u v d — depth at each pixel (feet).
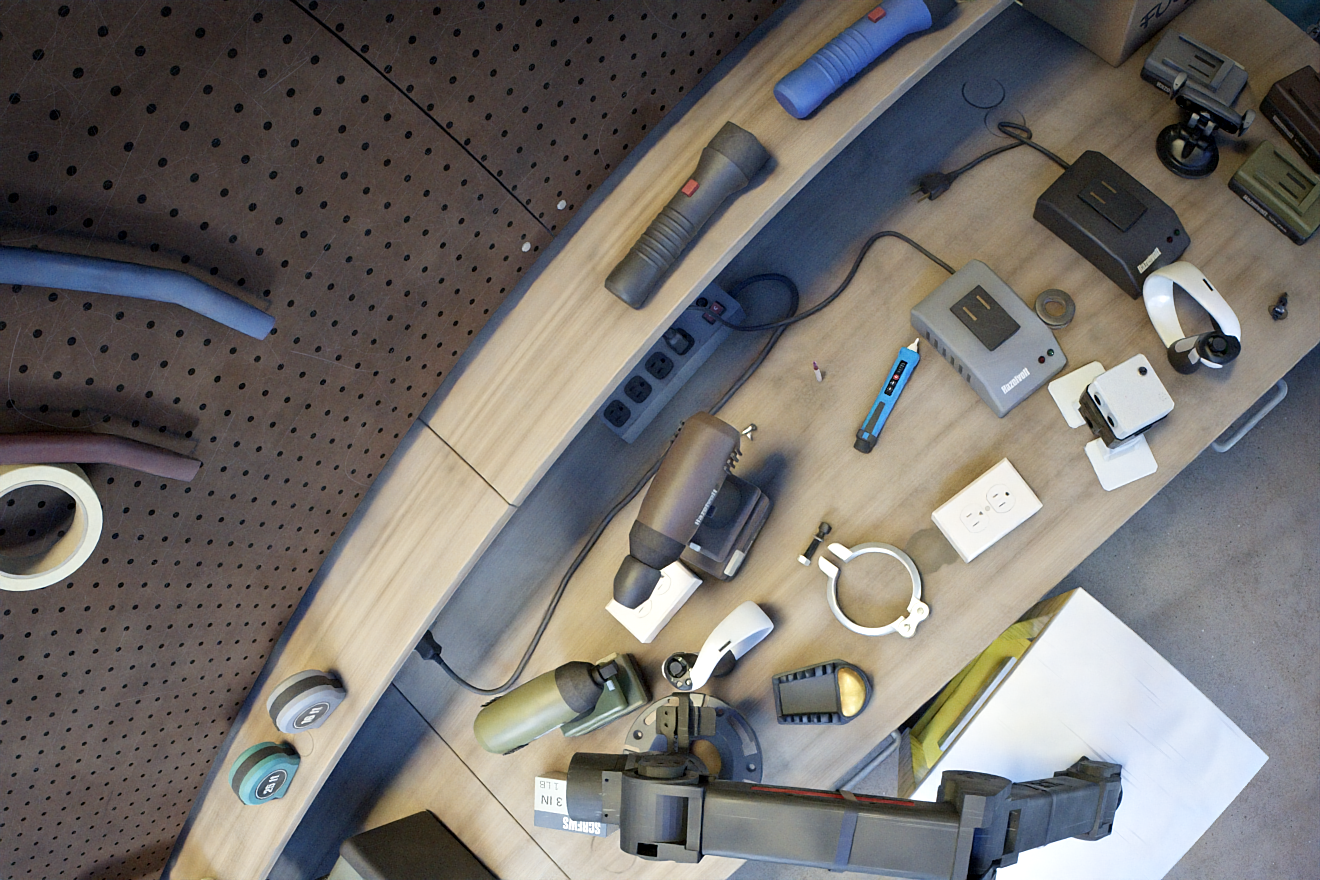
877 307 2.411
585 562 3.104
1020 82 1.891
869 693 2.831
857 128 1.554
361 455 2.102
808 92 1.458
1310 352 3.748
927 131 2.089
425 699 3.563
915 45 1.386
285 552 2.211
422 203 1.425
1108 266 2.011
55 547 1.404
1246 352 2.001
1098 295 2.127
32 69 0.587
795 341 2.551
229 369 1.467
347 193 1.263
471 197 1.502
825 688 2.924
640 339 1.936
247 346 1.449
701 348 2.574
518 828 3.607
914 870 1.665
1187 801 2.527
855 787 5.968
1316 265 1.768
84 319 1.071
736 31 1.414
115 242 0.983
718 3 1.289
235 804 2.997
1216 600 4.610
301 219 1.246
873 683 2.882
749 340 2.602
